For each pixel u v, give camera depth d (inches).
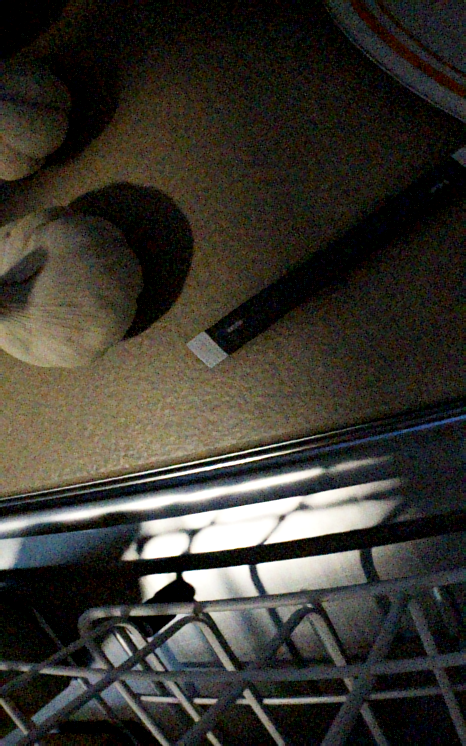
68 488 8.77
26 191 8.04
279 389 7.26
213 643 7.26
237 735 8.80
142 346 7.78
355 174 6.52
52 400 8.43
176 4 6.80
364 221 6.36
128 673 5.27
